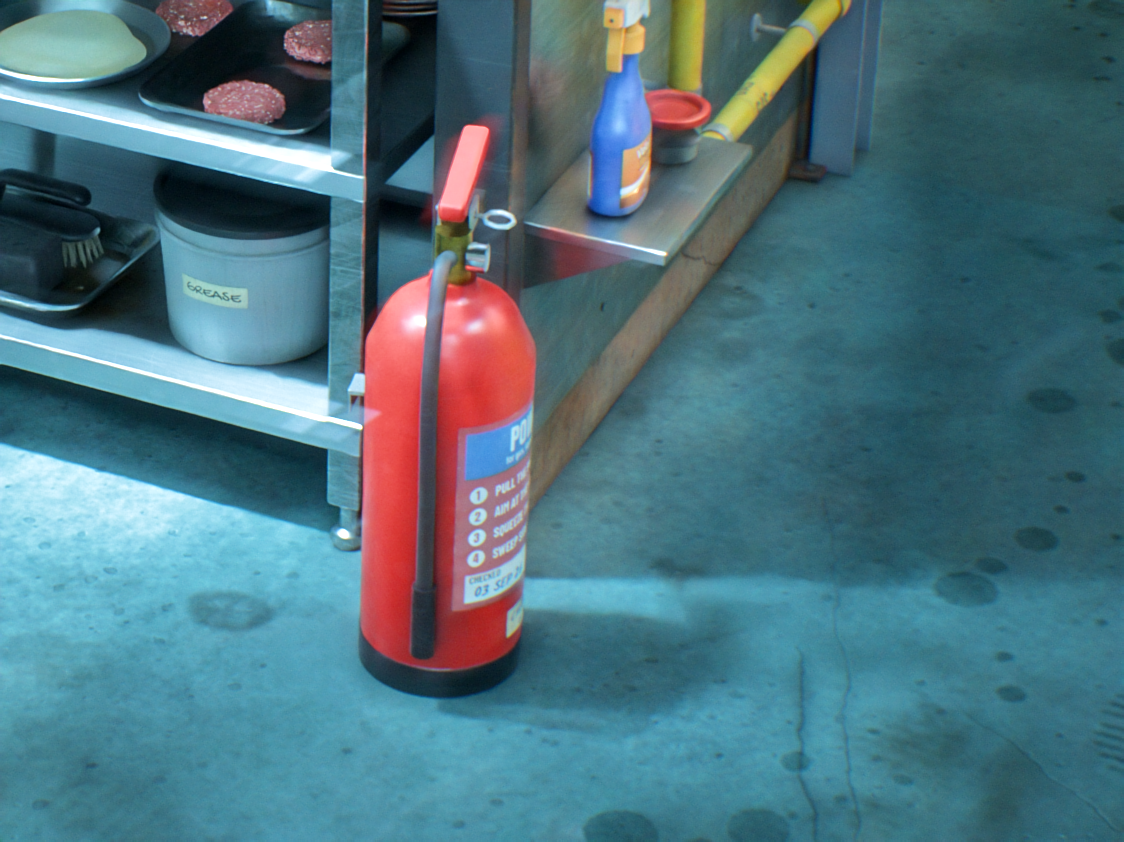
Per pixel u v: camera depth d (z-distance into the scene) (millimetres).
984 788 2894
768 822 2865
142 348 3355
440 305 2855
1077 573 3195
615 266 3398
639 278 3485
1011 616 3134
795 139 3977
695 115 3165
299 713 3037
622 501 3345
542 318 3217
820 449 3422
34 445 3476
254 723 3025
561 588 3207
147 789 2941
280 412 3243
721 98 3626
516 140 3008
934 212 3891
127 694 3072
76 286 3473
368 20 3002
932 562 3224
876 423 3464
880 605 3160
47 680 3095
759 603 3172
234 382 3289
